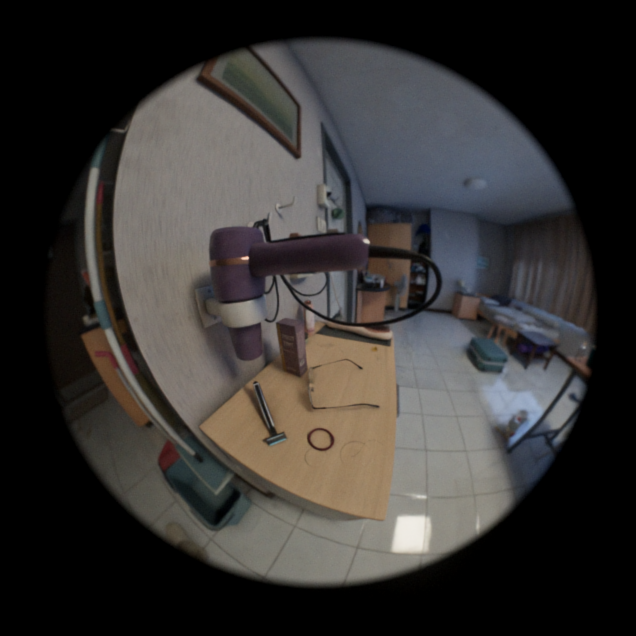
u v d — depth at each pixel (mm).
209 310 252
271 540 225
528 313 1395
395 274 3004
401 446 684
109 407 559
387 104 475
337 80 328
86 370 571
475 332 1935
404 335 2114
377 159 1233
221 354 302
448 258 2589
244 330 218
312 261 152
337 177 1205
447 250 2546
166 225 161
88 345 320
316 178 627
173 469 348
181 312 214
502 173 661
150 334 162
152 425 639
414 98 355
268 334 458
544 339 756
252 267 182
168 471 319
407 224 2569
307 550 195
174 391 193
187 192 174
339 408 286
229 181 245
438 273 125
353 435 223
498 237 2069
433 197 1910
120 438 398
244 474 326
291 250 156
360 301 2202
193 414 222
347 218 1495
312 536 261
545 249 898
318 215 703
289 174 432
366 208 2974
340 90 409
